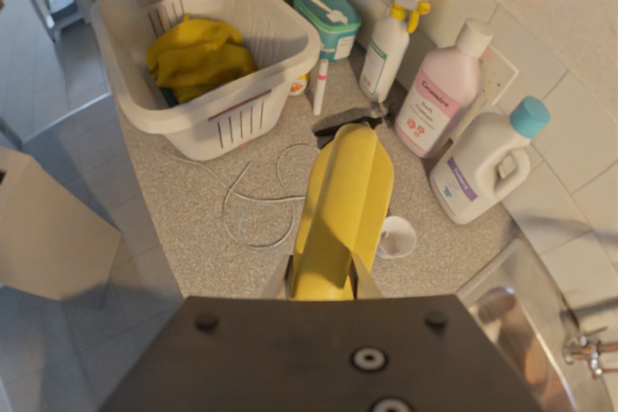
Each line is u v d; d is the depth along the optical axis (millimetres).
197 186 549
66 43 2062
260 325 72
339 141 185
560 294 483
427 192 567
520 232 540
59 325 1180
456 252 517
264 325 72
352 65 709
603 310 390
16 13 2398
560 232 452
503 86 443
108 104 1763
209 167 567
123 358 1155
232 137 542
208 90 580
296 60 422
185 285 471
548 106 389
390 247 514
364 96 665
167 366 55
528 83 404
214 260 492
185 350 61
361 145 180
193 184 550
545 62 360
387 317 73
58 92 1810
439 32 516
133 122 380
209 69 584
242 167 570
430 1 494
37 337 1135
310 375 54
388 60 548
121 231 1412
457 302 76
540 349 450
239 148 588
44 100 1777
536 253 521
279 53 543
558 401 419
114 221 1432
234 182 556
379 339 64
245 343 65
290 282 159
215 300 84
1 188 688
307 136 608
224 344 64
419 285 489
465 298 478
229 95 390
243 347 63
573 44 309
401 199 558
